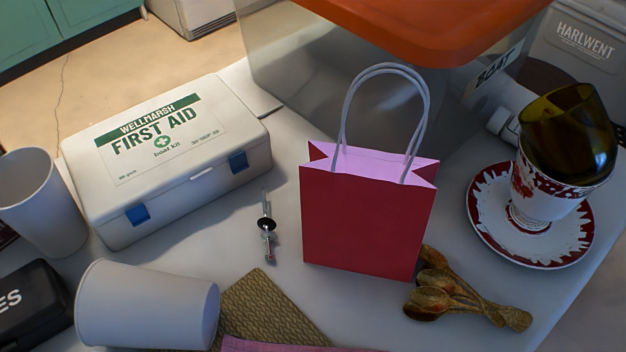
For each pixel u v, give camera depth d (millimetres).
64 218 466
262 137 524
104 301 379
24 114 1814
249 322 444
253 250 503
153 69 1964
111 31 2191
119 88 1889
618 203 523
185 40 2103
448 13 398
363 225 419
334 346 426
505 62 504
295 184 561
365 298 461
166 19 2126
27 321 401
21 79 1983
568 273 467
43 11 1833
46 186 425
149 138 523
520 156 425
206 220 531
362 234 429
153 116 548
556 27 1601
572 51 1605
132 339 384
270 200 547
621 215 511
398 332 436
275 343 425
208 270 488
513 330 430
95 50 2095
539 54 1737
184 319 381
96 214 455
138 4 2133
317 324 445
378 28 382
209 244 509
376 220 408
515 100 650
